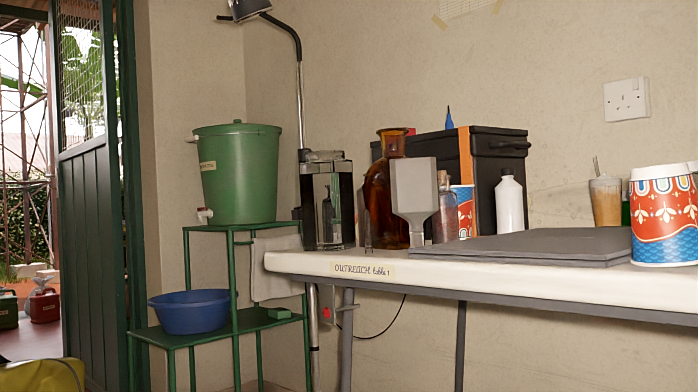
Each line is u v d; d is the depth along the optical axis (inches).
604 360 49.65
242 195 75.39
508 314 56.69
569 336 51.98
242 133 74.96
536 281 27.71
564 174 51.93
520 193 44.42
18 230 417.92
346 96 73.78
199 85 86.34
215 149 75.22
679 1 44.51
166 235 81.52
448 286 31.81
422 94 64.23
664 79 45.46
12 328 162.73
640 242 26.04
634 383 47.81
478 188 44.38
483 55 58.06
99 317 96.29
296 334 83.31
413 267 33.64
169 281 81.48
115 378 89.78
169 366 65.31
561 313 52.50
